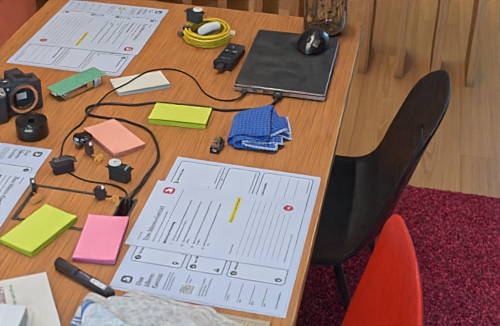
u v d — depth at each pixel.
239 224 1.639
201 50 2.264
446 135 3.454
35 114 1.894
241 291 1.482
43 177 1.751
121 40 2.297
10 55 2.211
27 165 1.784
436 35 3.719
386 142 2.265
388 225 1.562
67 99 2.025
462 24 4.395
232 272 1.523
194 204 1.688
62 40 2.288
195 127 1.932
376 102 3.661
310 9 2.317
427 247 2.821
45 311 1.380
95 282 1.461
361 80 3.825
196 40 2.267
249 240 1.599
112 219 1.623
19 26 3.618
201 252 1.565
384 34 4.247
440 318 2.530
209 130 1.927
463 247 2.817
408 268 1.446
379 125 3.501
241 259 1.552
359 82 3.808
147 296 1.455
